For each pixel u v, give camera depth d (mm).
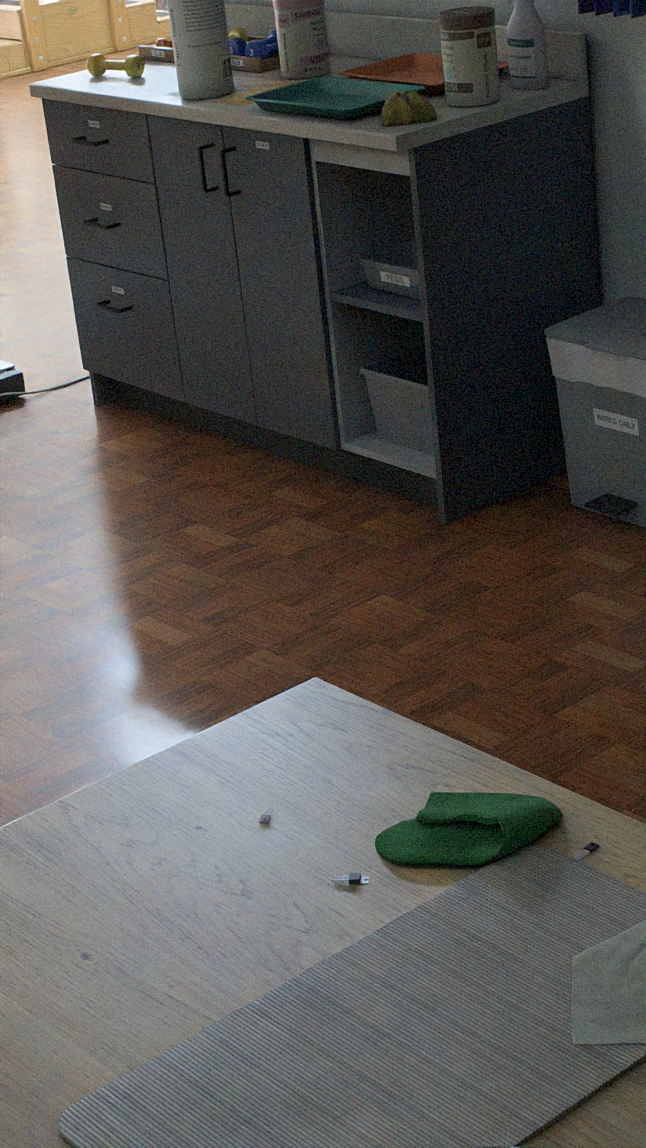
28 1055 1579
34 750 3652
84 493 4775
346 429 4559
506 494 4486
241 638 3982
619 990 1553
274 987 1628
